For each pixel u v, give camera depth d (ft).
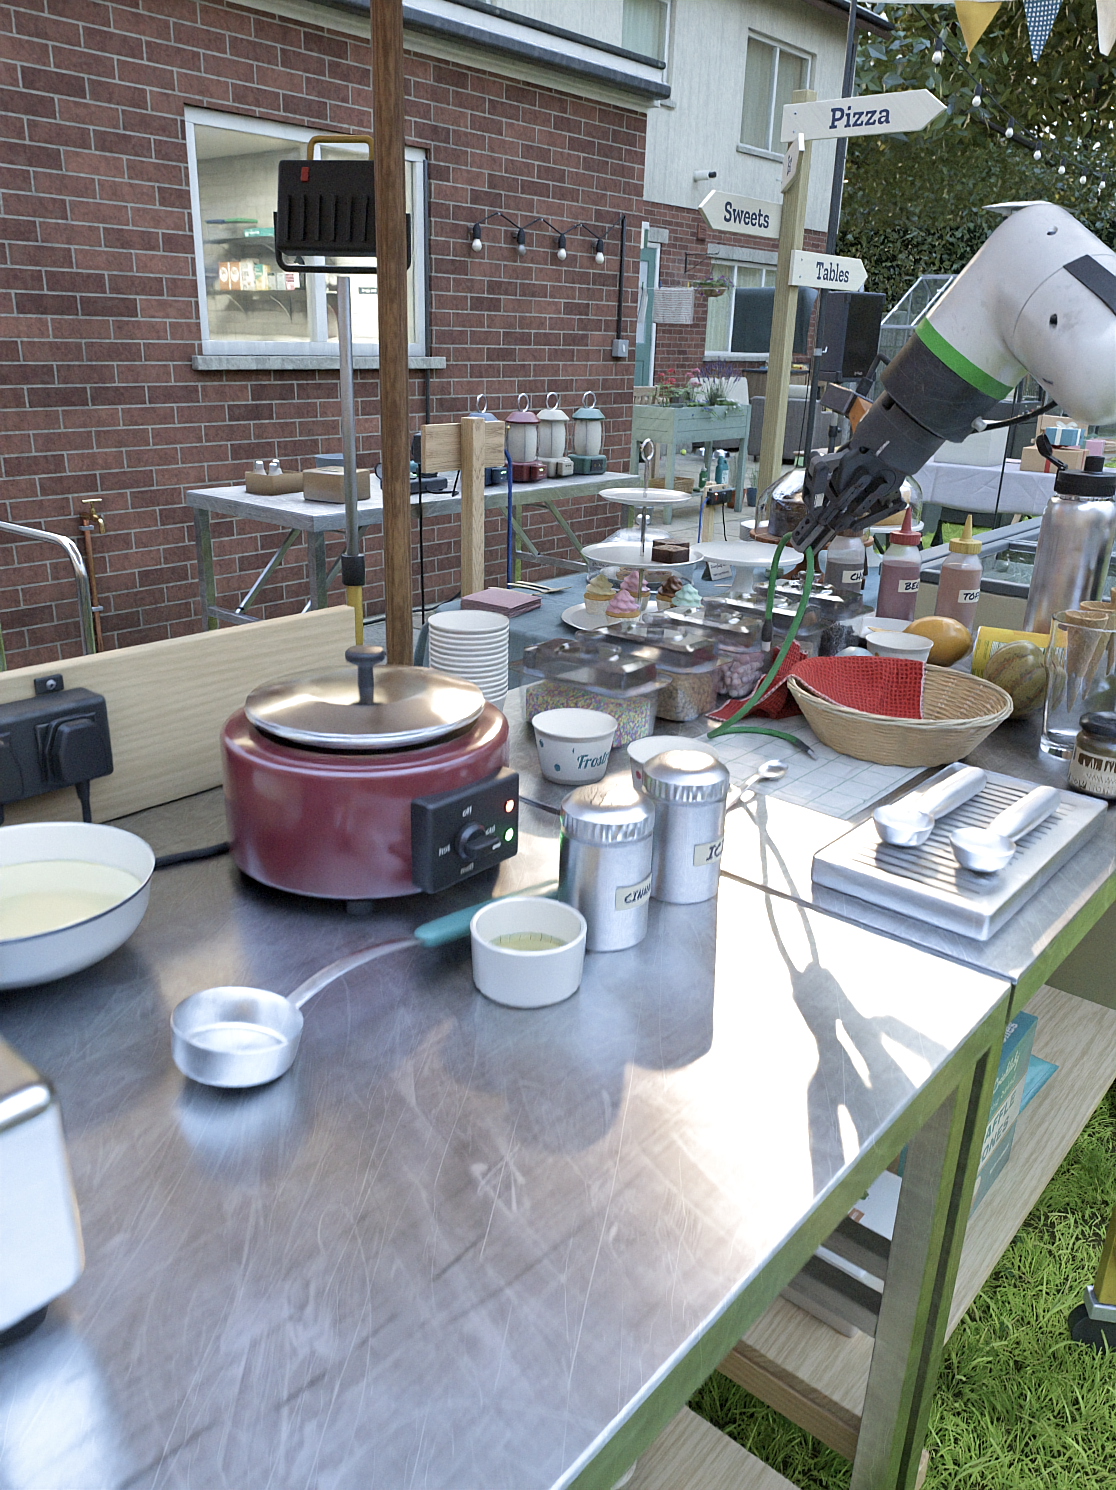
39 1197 1.548
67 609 13.531
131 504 13.819
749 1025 2.416
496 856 2.938
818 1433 3.601
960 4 14.571
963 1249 4.145
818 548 3.767
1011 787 3.554
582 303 19.089
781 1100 2.181
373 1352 1.620
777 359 10.638
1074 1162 6.137
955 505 17.117
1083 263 2.907
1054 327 2.905
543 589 8.085
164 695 3.339
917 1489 3.436
